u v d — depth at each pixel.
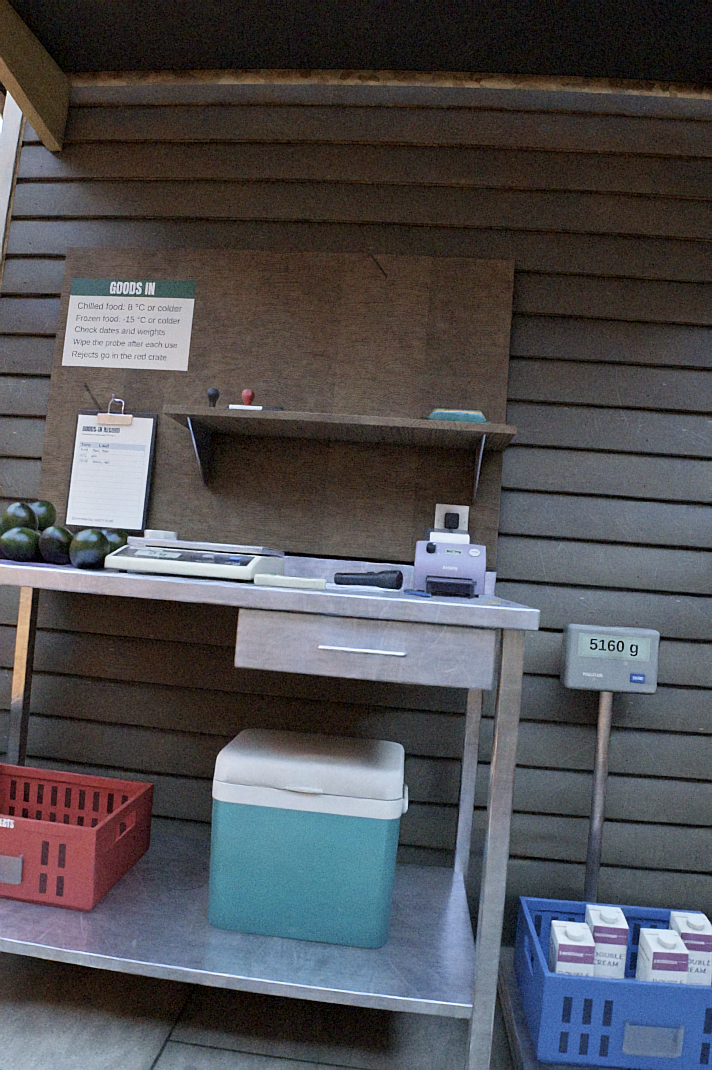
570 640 1.582
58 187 1.891
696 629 1.684
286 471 1.754
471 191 1.794
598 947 1.276
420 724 1.727
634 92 1.774
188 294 1.801
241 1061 1.201
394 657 1.063
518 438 1.746
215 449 1.772
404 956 1.220
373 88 1.831
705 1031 1.116
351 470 1.740
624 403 1.728
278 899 1.254
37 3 1.581
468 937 1.303
